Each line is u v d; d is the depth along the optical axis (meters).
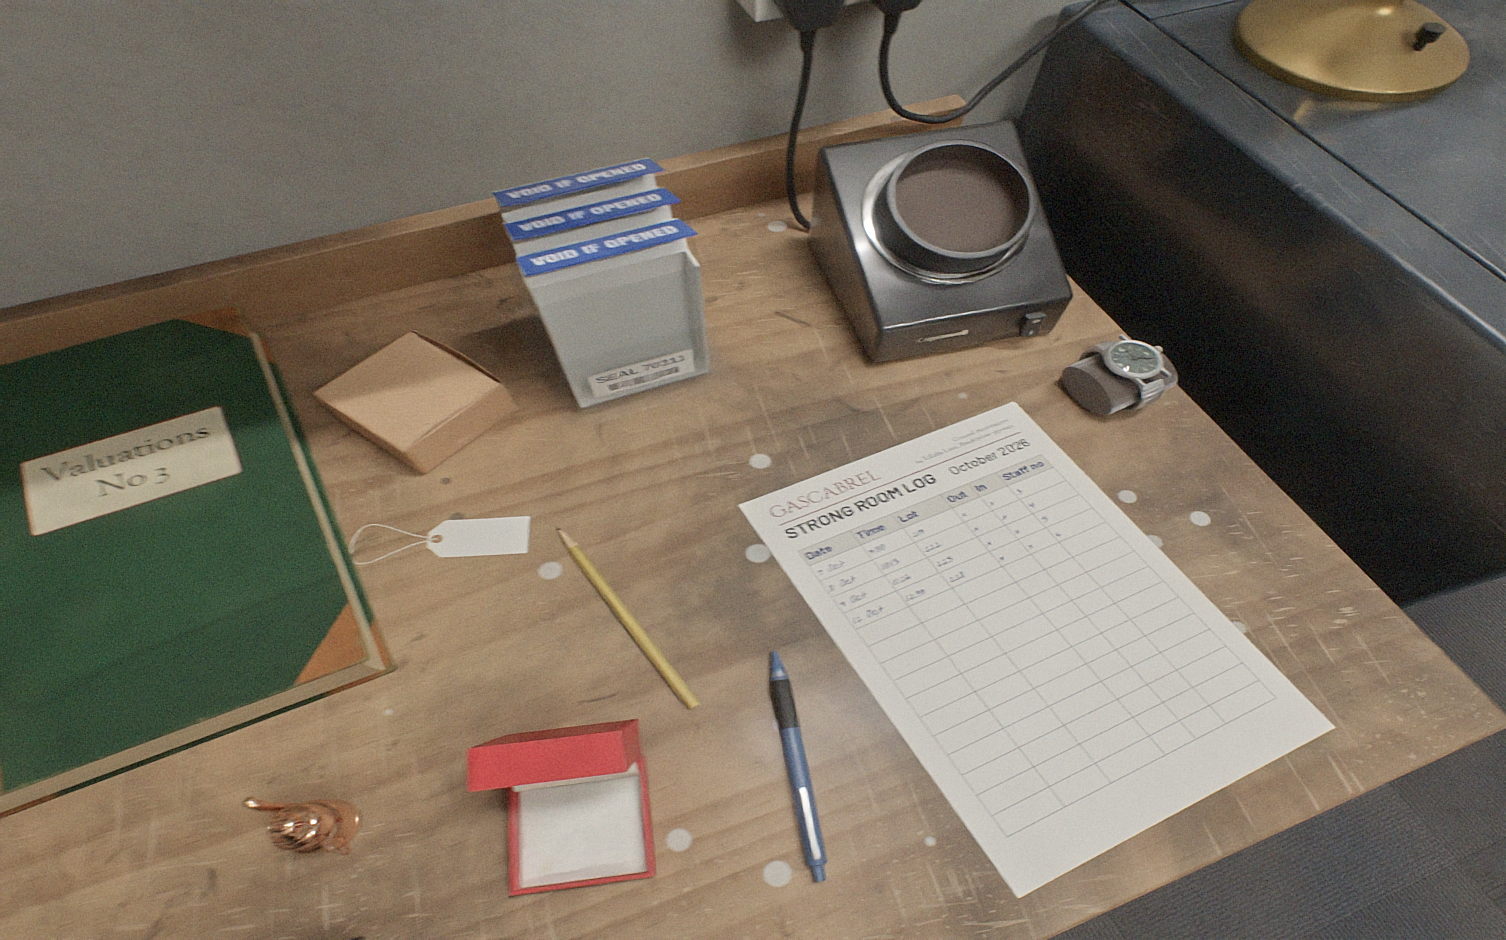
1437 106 0.539
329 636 0.436
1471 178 0.501
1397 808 1.235
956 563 0.507
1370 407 0.518
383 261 0.588
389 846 0.418
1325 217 0.489
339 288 0.596
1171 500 0.533
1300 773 0.444
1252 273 0.553
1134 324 0.680
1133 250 0.643
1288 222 0.512
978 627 0.485
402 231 0.571
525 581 0.496
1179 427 0.564
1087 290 0.714
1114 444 0.556
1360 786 0.441
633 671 0.468
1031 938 0.401
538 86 0.528
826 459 0.546
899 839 0.424
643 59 0.537
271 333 0.595
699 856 0.418
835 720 0.455
